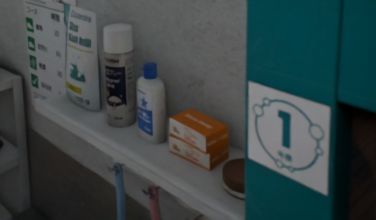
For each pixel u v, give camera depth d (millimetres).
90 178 1316
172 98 1002
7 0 1525
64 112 1037
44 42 1383
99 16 1154
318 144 196
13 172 1724
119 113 971
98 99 1053
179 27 947
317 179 200
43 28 1373
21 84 1521
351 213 302
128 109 975
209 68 904
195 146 821
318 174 199
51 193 1513
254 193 228
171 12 957
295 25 195
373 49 173
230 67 864
